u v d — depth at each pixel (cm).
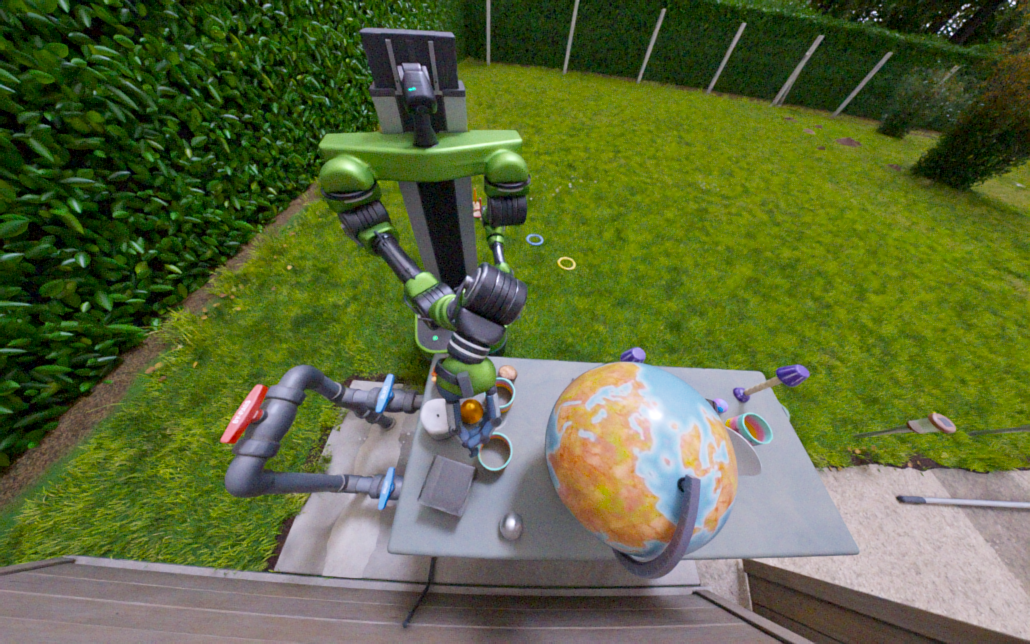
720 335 162.1
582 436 27.6
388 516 96.0
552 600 81.2
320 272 173.2
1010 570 96.8
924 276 228.7
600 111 488.1
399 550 40.5
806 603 71.1
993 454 121.9
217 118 156.3
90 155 109.1
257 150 192.6
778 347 163.8
